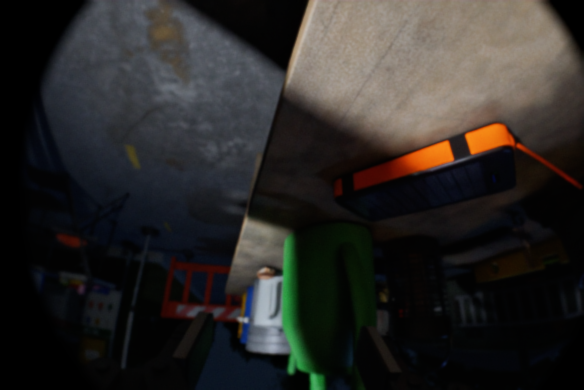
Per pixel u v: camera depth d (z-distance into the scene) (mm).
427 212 353
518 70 145
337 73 154
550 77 146
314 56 144
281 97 177
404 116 186
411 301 438
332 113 185
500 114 181
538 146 213
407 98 171
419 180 219
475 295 2147
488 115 182
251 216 369
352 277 316
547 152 221
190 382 90
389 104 176
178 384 74
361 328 132
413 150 224
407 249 444
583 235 239
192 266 4069
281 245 512
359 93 168
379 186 231
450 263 560
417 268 456
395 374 97
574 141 203
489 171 203
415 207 271
